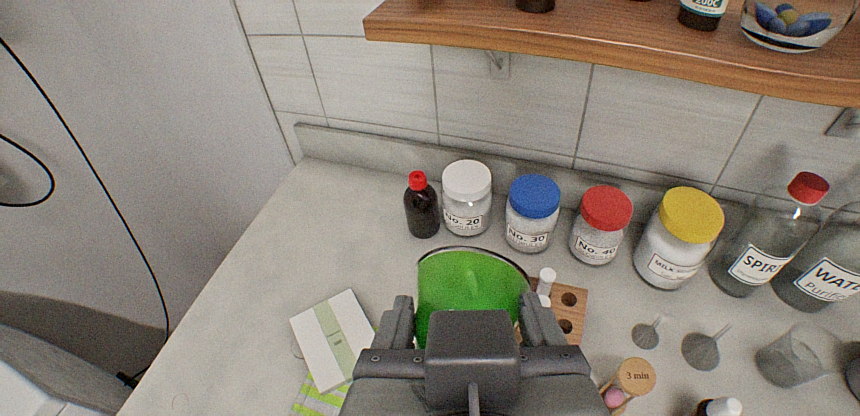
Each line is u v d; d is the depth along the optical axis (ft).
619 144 1.602
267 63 2.002
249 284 1.770
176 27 2.037
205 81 2.297
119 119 2.853
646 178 1.666
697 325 1.409
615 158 1.659
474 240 1.840
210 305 1.699
